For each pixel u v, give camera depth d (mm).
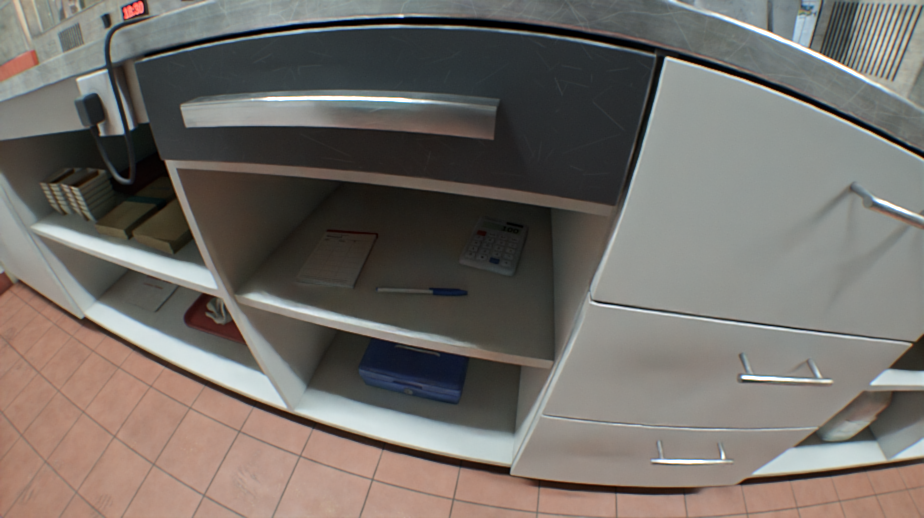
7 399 614
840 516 536
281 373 677
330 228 678
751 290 291
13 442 525
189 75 261
